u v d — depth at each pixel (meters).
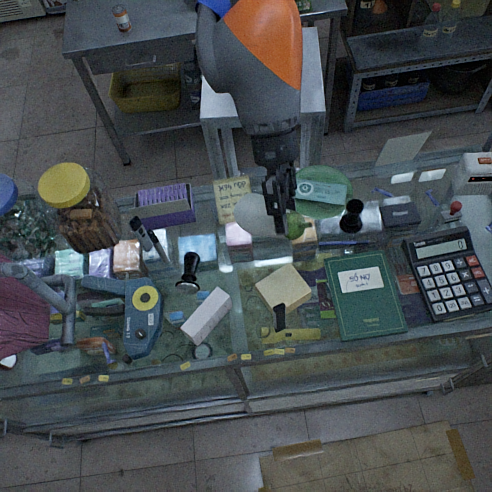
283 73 0.673
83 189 1.031
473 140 2.393
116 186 2.449
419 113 2.427
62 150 2.602
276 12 0.637
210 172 2.440
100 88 2.814
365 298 1.066
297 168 2.234
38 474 1.811
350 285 1.084
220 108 1.416
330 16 1.840
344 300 1.068
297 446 1.779
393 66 2.120
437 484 1.676
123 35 1.856
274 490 1.712
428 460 1.715
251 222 0.838
